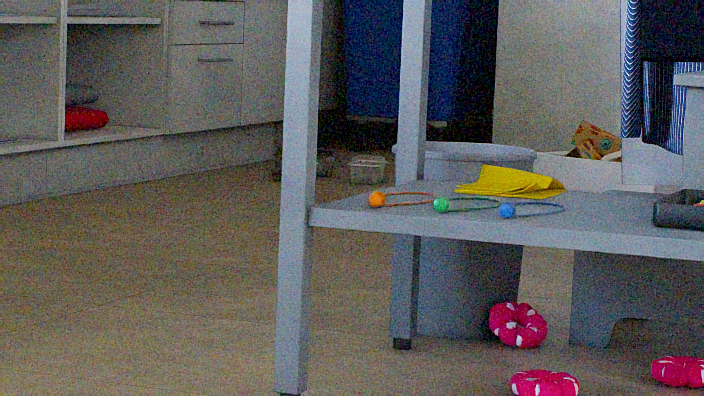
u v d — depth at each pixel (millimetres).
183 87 5818
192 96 5885
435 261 3258
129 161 5647
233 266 4032
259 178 5987
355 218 2619
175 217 4862
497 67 6940
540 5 6859
